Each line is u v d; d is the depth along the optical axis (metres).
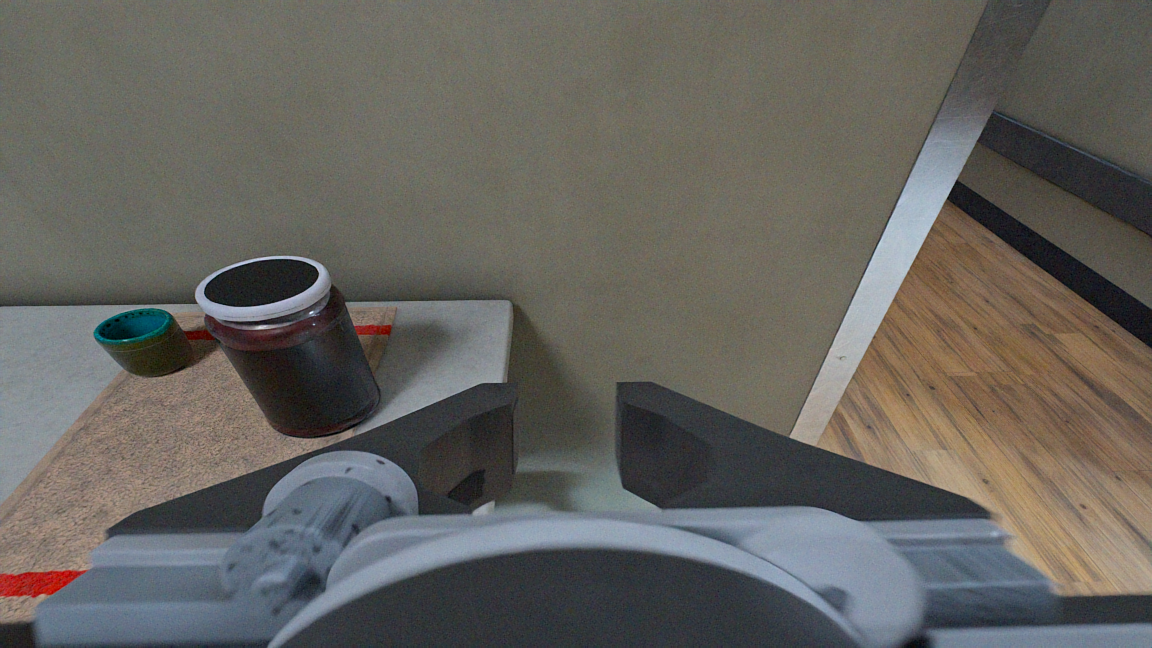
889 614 0.053
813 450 0.102
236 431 0.419
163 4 0.384
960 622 0.066
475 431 0.123
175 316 0.535
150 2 0.383
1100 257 1.764
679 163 0.487
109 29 0.393
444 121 0.451
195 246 0.522
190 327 0.521
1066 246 1.882
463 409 0.127
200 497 0.082
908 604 0.053
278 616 0.058
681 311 0.612
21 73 0.410
